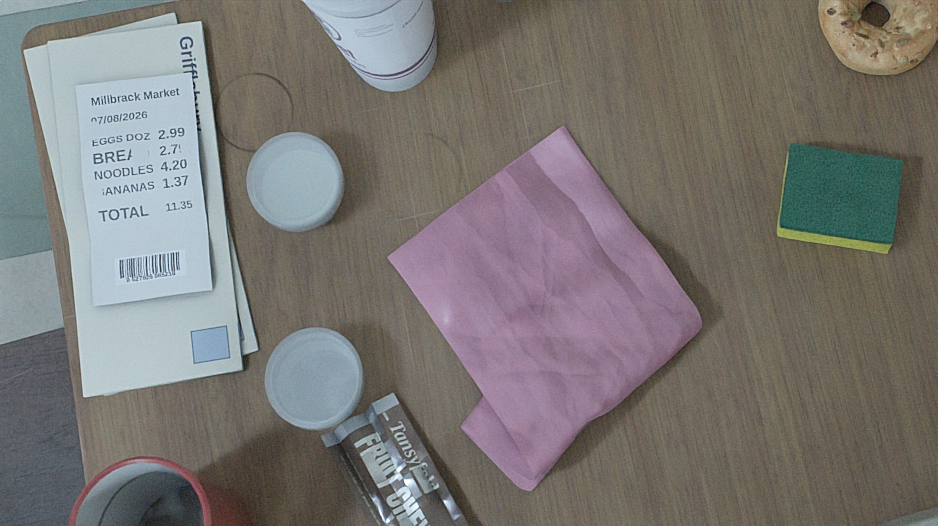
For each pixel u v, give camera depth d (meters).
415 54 0.891
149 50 0.935
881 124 0.931
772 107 0.934
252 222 0.918
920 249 0.914
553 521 0.878
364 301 0.907
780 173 0.925
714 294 0.908
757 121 0.932
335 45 0.942
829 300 0.907
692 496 0.882
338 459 0.880
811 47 0.942
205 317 0.899
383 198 0.921
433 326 0.904
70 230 0.910
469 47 0.942
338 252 0.914
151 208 0.910
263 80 0.937
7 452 1.186
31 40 0.942
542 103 0.935
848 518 0.879
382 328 0.904
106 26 0.944
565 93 0.936
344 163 0.926
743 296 0.908
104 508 0.815
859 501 0.881
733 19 0.947
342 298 0.908
